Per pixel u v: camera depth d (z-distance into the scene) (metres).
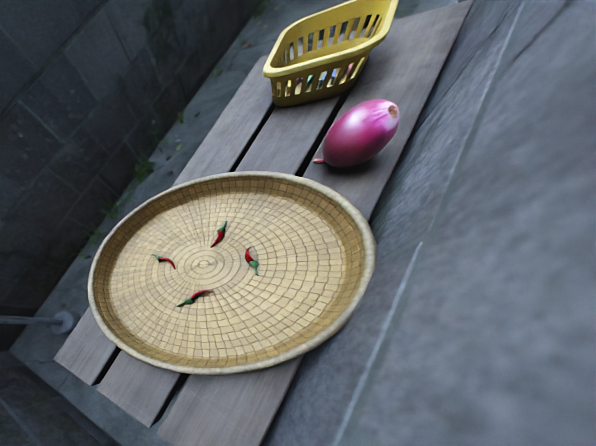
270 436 0.208
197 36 1.120
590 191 0.055
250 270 0.241
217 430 0.196
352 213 0.193
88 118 0.861
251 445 0.183
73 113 0.809
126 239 0.333
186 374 0.256
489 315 0.063
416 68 0.268
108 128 0.944
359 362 0.119
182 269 0.277
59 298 1.027
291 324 0.204
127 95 0.949
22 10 0.599
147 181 1.130
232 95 1.146
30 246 0.890
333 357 0.158
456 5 0.283
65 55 0.718
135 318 0.275
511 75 0.120
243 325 0.221
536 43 0.112
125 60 0.879
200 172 0.343
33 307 1.023
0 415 0.610
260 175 0.251
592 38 0.079
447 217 0.110
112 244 0.318
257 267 0.240
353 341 0.140
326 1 1.160
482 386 0.056
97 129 0.908
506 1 0.190
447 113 0.192
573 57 0.083
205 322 0.237
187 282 0.266
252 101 0.364
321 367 0.171
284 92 0.304
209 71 1.302
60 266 1.047
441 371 0.069
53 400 0.755
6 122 0.670
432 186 0.146
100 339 0.287
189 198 0.315
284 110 0.327
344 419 0.108
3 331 0.952
